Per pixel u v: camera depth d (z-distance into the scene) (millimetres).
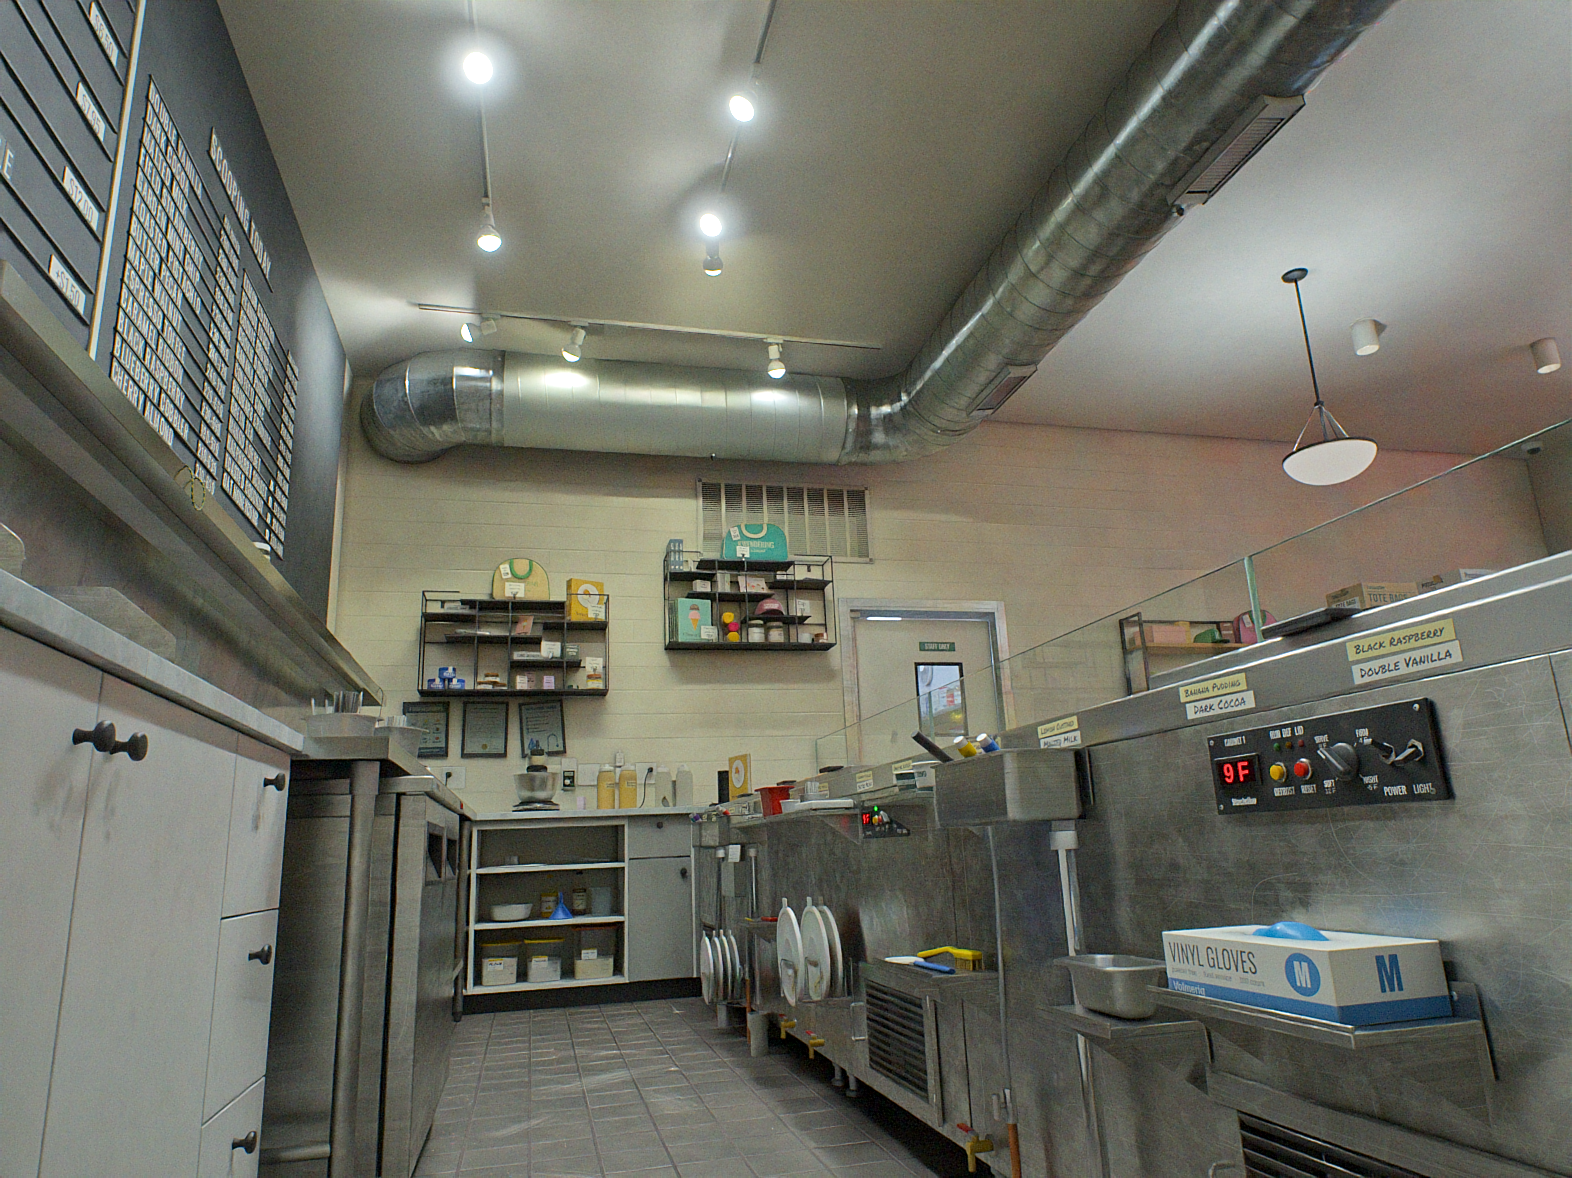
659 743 5518
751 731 5664
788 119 3793
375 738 1792
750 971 3758
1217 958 1013
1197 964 1042
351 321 5057
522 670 5432
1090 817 1493
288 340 4143
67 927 908
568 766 5359
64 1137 911
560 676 5475
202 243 3074
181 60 2866
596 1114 2713
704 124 3799
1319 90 3765
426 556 5457
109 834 995
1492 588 902
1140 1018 1254
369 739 1790
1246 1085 1137
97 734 910
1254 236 4675
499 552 5562
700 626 5569
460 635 5201
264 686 3829
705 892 4757
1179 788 1289
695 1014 4327
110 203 2402
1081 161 3670
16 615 774
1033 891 1657
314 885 1898
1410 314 5458
